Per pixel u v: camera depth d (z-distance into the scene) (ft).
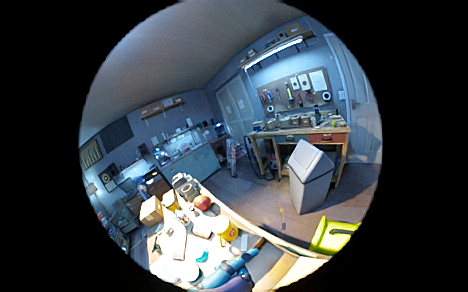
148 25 0.808
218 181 7.176
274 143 4.336
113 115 3.563
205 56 4.049
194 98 8.708
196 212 1.637
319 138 2.667
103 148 3.575
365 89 1.185
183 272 0.466
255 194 4.780
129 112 4.960
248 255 0.293
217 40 2.995
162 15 0.740
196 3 0.775
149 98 5.333
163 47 2.084
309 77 3.030
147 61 2.263
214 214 1.494
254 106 6.306
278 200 3.826
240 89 6.431
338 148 3.171
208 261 0.681
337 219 1.535
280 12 1.305
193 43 2.673
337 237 0.716
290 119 3.456
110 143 3.992
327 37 1.227
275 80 4.337
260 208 3.853
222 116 9.274
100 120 2.663
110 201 3.400
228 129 9.648
